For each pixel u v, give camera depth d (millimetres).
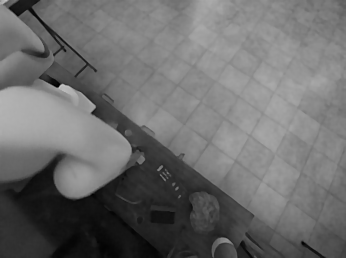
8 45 147
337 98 1150
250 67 1206
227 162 996
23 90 105
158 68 1181
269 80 1177
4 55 152
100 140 143
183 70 1181
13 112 92
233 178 969
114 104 1090
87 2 1368
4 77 244
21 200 228
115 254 259
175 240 406
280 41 1292
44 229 214
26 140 98
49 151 121
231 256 322
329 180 975
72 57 1195
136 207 427
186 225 417
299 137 1054
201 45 1253
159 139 1029
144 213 423
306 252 857
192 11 1361
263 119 1085
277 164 999
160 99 1108
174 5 1377
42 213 234
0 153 94
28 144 100
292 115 1100
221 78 1170
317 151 1029
